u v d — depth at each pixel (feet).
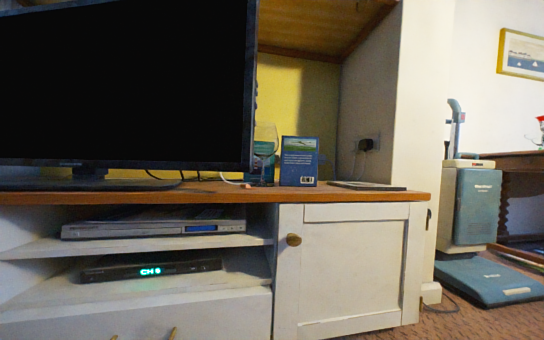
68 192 0.945
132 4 1.016
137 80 1.025
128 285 1.157
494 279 2.064
